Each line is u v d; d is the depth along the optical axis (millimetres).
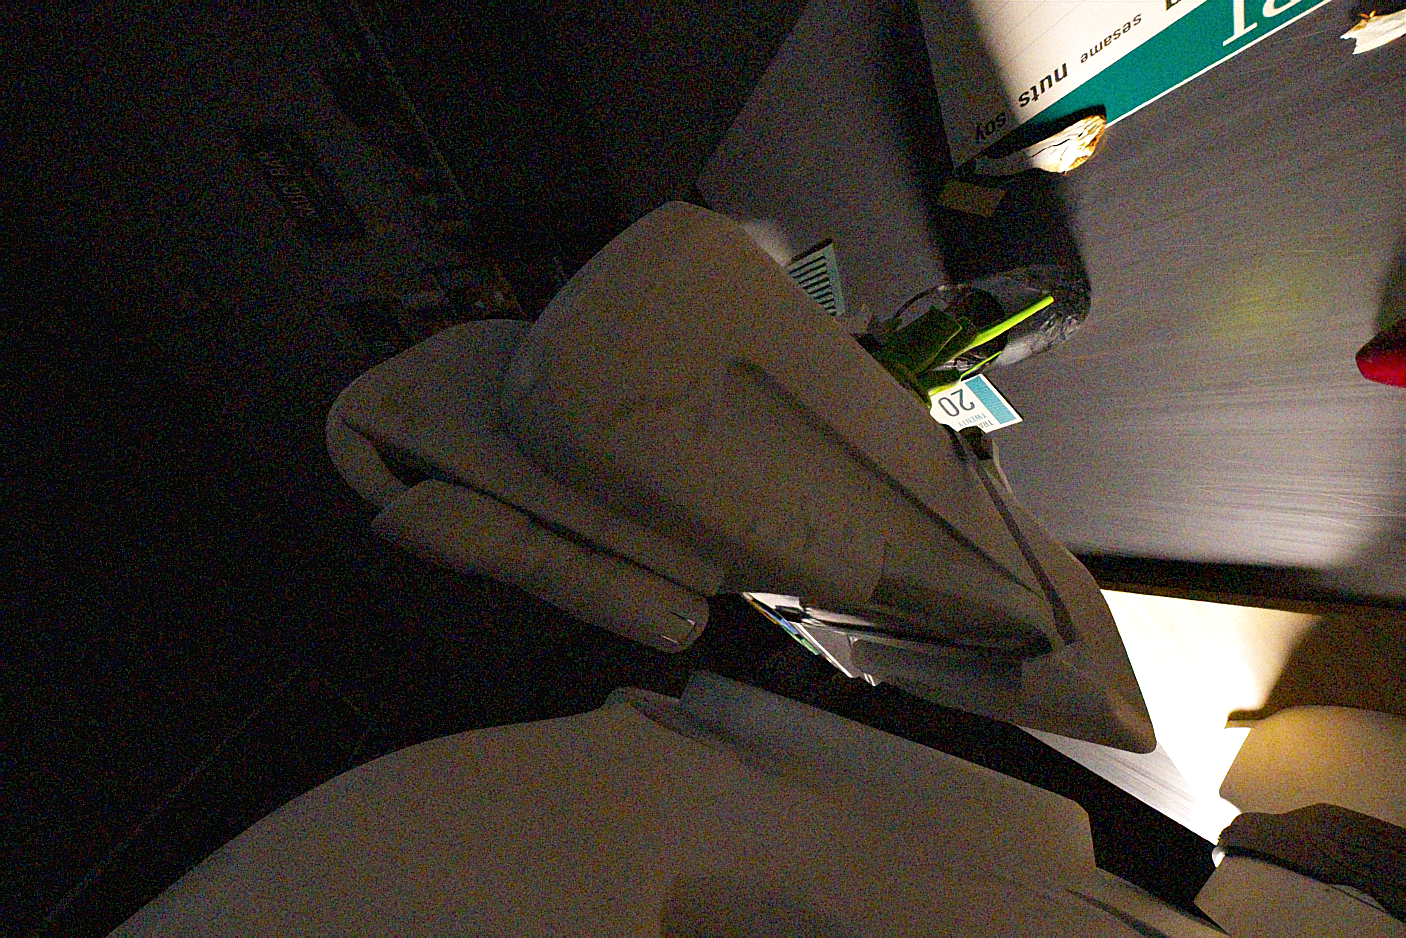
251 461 2336
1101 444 296
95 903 938
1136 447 280
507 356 53
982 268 300
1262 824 217
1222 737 317
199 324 2161
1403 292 174
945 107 268
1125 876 1025
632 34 1640
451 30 1958
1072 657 108
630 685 81
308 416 2403
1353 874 183
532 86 2124
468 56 2000
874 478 77
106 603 1305
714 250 65
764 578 61
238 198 2139
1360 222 174
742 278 68
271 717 1568
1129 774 436
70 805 996
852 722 50
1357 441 203
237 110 2085
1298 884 189
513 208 2203
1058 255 261
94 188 1945
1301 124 173
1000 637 71
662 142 1840
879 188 331
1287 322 202
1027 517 115
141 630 1350
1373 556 219
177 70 1985
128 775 1120
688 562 59
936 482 87
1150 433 270
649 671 3643
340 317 2385
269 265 2229
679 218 63
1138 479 289
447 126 2014
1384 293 177
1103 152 223
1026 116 239
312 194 2238
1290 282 195
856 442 73
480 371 50
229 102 2070
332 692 1902
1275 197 187
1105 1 196
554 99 2172
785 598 96
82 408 1606
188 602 1545
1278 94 174
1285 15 163
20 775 953
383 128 2134
